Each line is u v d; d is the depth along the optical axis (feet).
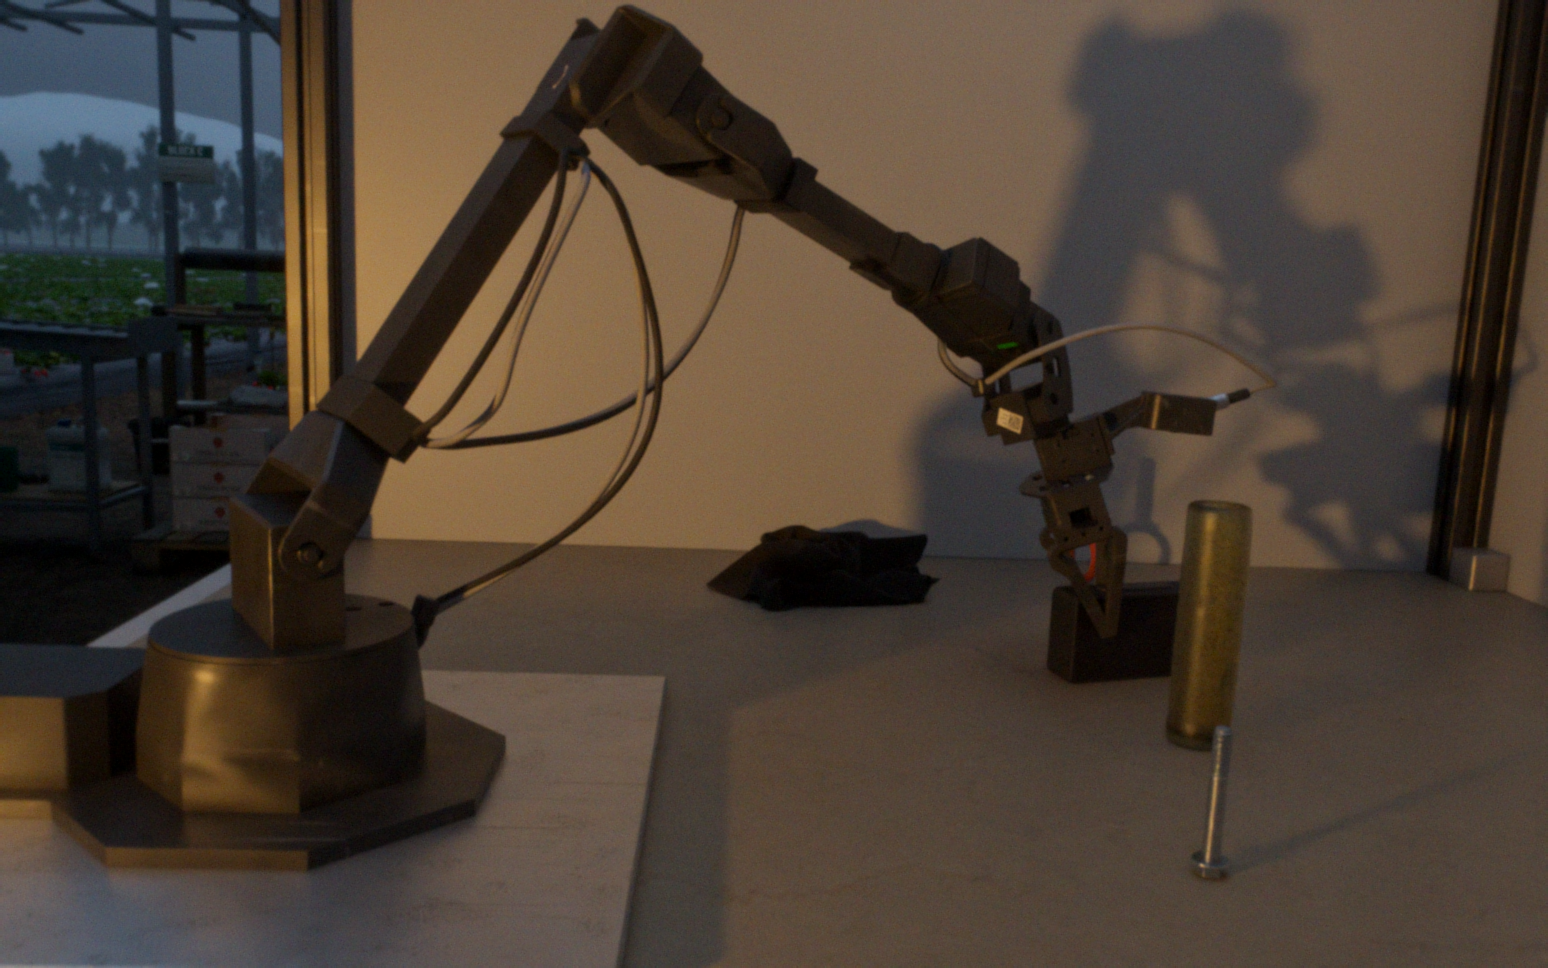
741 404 4.134
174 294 23.709
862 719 2.648
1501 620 3.732
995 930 1.805
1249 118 4.068
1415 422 4.265
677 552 4.145
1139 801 2.286
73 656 2.162
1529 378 4.030
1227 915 1.879
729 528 4.201
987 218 4.076
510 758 2.266
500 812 2.041
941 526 4.238
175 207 23.520
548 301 4.047
